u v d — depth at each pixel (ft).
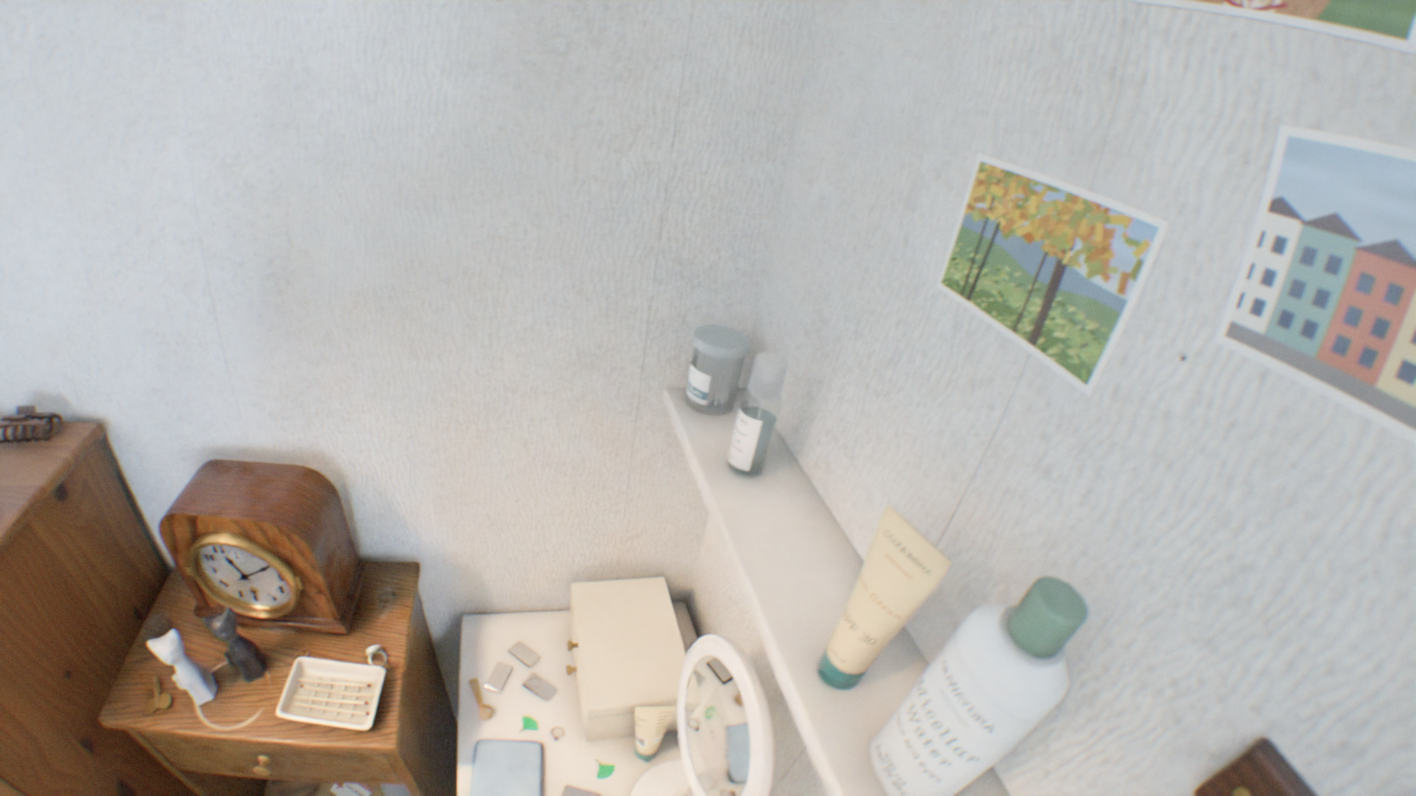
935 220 1.199
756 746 1.296
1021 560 0.932
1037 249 0.912
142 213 1.412
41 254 1.320
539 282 1.961
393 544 2.392
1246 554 0.517
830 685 1.082
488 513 2.429
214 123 1.369
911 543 0.926
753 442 1.669
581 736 2.198
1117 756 0.647
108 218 1.371
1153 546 0.665
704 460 1.796
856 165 1.512
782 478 1.765
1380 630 0.324
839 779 0.887
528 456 2.325
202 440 1.883
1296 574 0.443
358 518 2.272
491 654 2.502
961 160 1.099
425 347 1.968
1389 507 0.340
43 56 1.028
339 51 1.394
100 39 1.091
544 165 1.758
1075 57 0.772
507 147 1.697
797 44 1.733
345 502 2.213
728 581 2.478
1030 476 0.930
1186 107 0.589
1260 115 0.480
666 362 2.258
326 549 1.839
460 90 1.565
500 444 2.261
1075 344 0.835
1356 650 0.347
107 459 1.708
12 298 1.337
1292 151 0.445
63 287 1.408
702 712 1.634
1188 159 0.601
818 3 1.655
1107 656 0.713
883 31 1.328
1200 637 0.562
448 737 2.797
